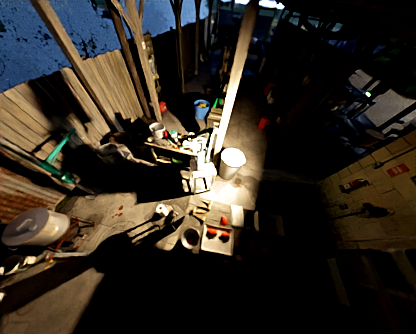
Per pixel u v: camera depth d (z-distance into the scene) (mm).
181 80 5170
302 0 3238
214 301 1846
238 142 3939
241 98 5708
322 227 2588
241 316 1781
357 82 8477
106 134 3070
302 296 1958
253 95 5992
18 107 1680
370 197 2084
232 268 2089
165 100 5059
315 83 2562
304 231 2531
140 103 4005
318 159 3786
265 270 1471
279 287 1998
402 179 1784
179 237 1596
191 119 4448
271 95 4669
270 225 1769
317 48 3280
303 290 2000
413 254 1383
